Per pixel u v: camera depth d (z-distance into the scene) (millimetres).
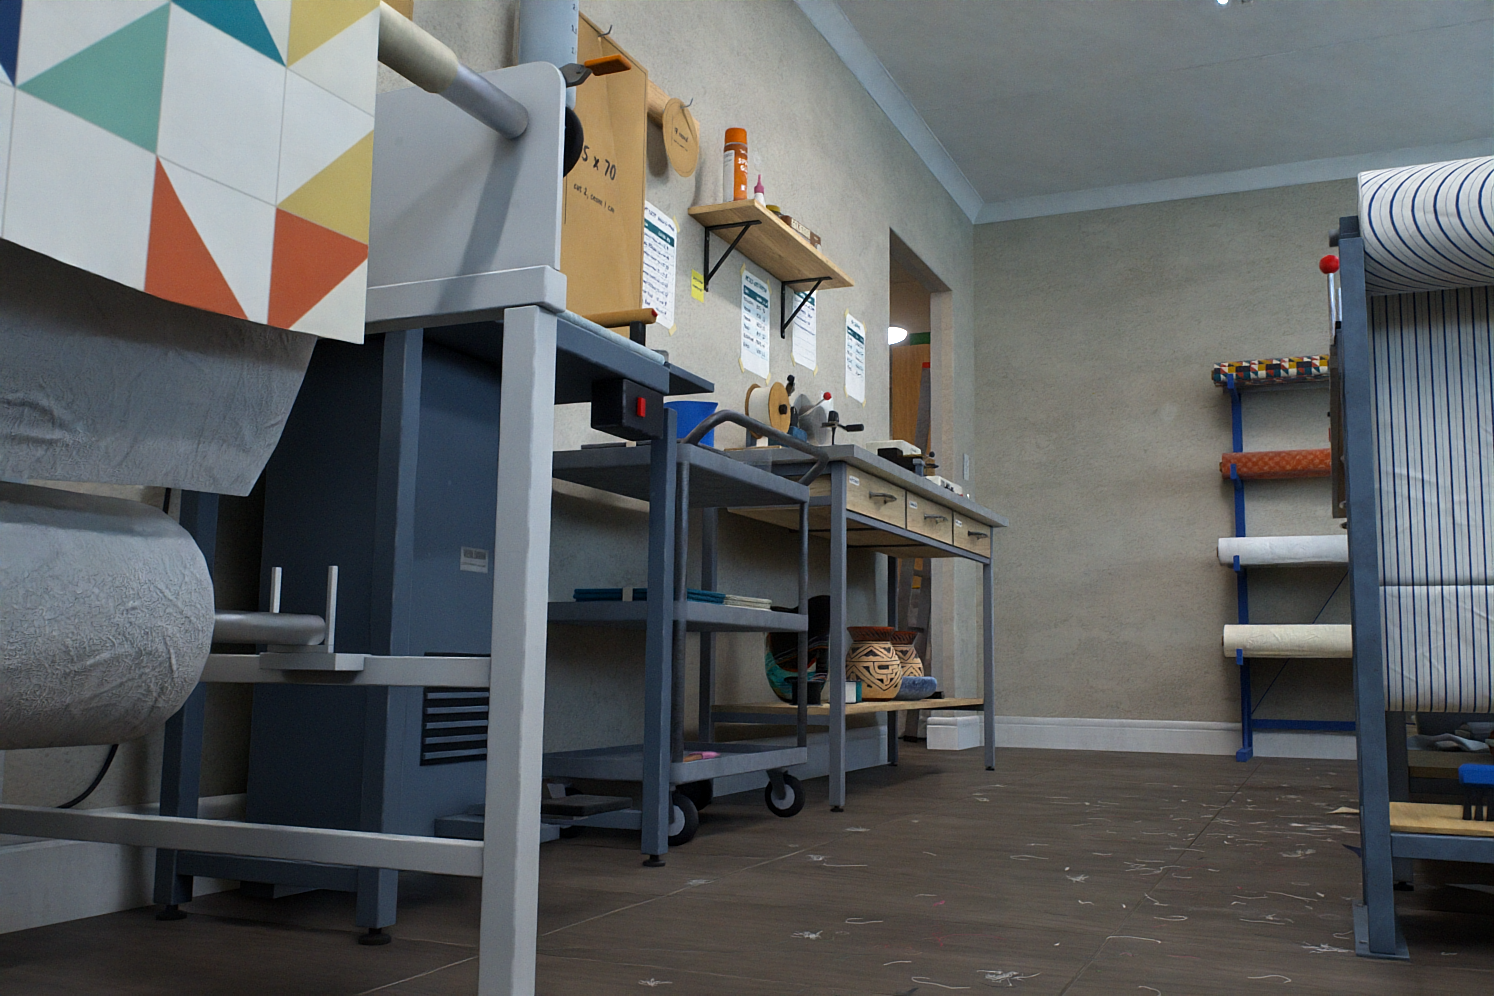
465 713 1961
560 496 2935
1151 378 6115
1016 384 6368
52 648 968
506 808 1261
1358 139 5641
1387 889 1642
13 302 874
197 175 936
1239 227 6039
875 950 1633
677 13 3572
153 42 900
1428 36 4728
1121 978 1502
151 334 971
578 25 2949
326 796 1844
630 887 2075
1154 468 6060
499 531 1303
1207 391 6008
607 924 1773
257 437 1093
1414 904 2021
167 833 1434
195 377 1015
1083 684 6071
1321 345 5837
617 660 3140
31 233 807
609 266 3036
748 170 3979
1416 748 2674
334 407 1924
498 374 2075
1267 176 5987
